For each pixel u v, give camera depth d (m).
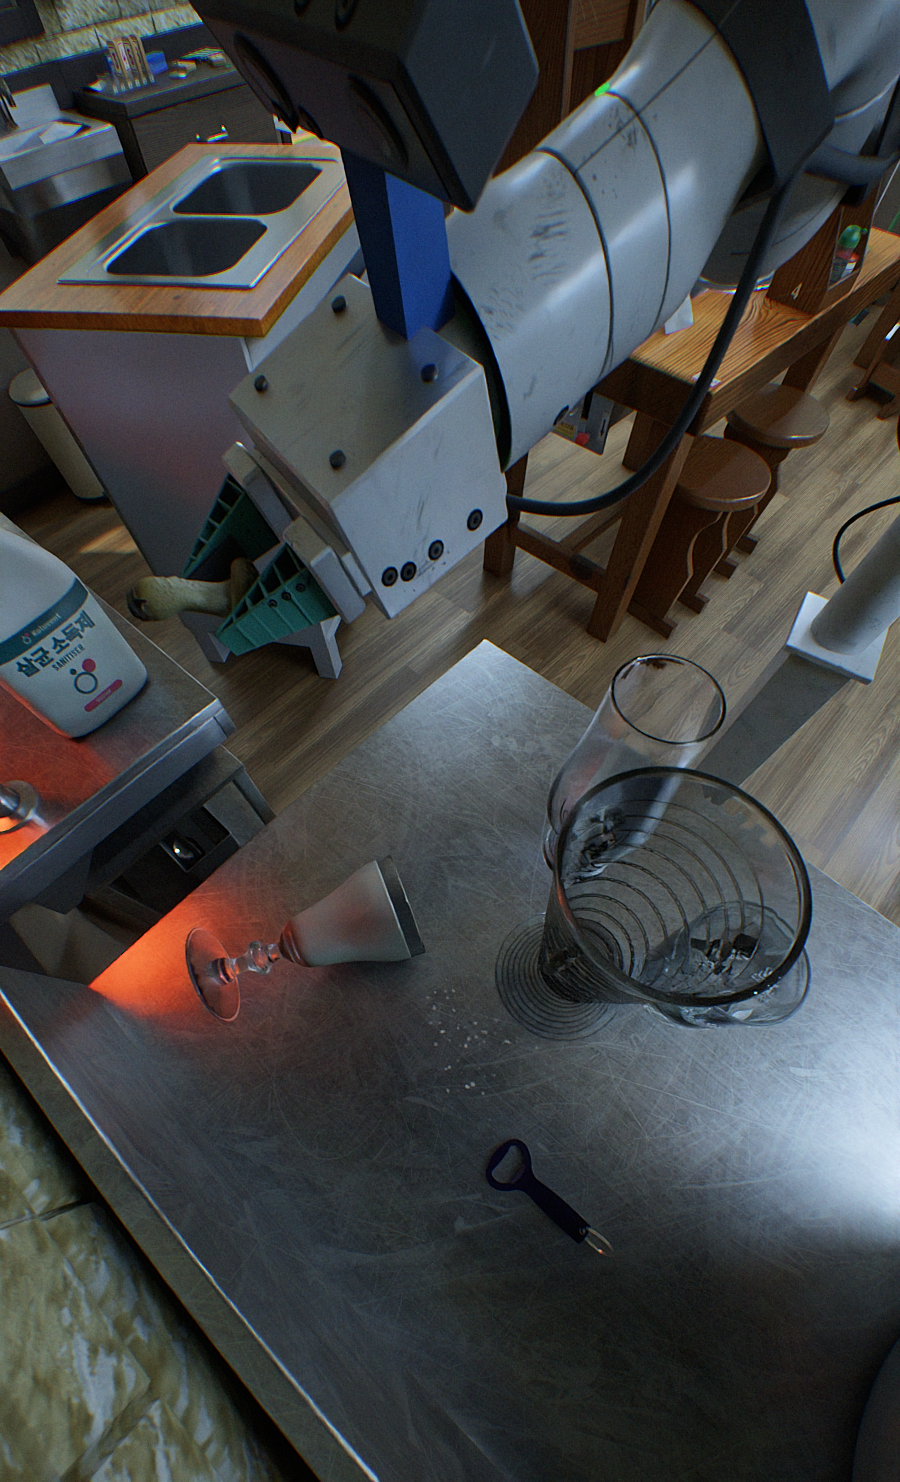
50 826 0.334
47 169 1.213
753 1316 0.301
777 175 0.140
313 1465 0.205
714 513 1.242
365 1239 0.320
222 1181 0.308
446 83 0.084
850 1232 0.316
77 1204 0.272
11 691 0.307
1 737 0.362
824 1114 0.341
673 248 0.152
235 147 1.075
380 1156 0.338
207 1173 0.302
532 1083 0.353
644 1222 0.321
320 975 0.381
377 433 0.151
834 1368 0.290
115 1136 0.260
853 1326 0.297
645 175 0.138
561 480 1.911
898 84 0.146
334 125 0.112
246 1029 0.368
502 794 0.434
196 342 0.794
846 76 0.131
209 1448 0.213
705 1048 0.359
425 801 0.432
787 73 0.126
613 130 0.134
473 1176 0.333
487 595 1.685
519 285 0.145
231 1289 0.234
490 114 0.091
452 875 0.408
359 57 0.085
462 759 0.447
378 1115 0.347
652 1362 0.294
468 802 0.431
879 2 0.118
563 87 0.758
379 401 0.153
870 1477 0.243
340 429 0.157
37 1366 0.182
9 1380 0.172
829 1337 0.296
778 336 0.967
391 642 1.614
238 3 0.101
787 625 1.630
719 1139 0.337
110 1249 0.257
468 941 0.389
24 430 1.758
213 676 1.578
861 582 0.587
